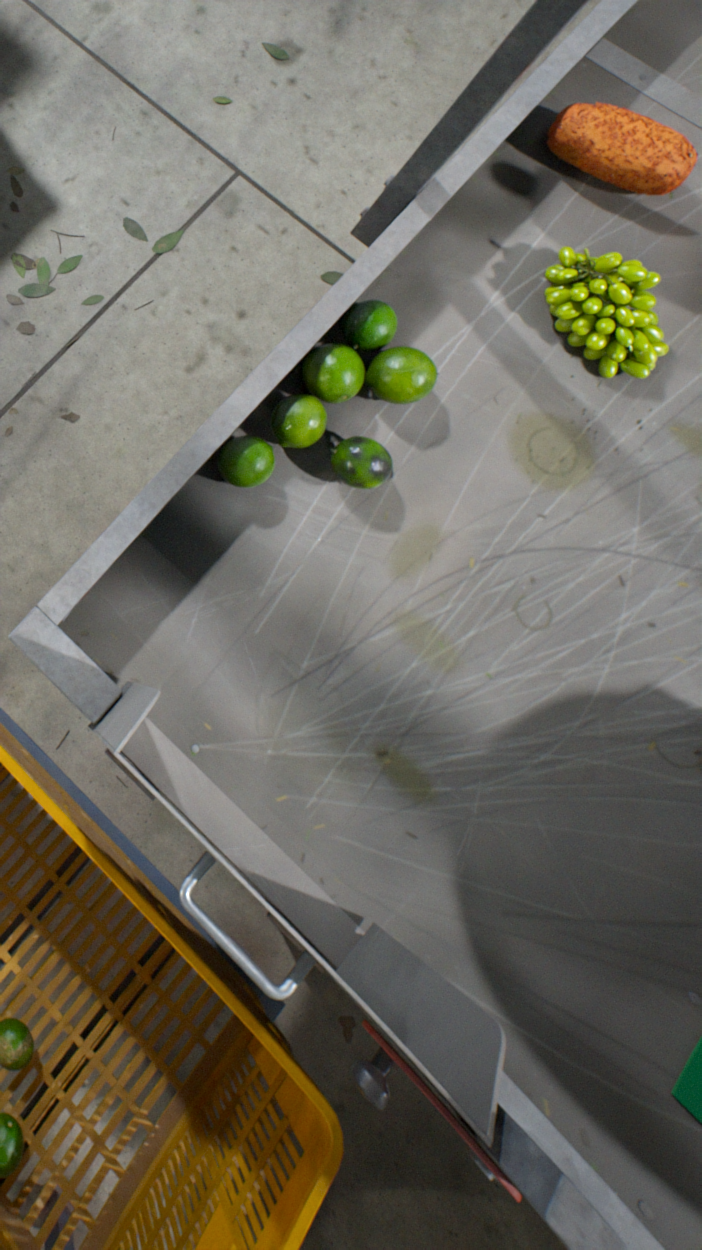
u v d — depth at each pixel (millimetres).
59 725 1579
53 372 1748
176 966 1481
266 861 875
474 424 983
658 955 855
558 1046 837
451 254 1035
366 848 876
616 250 1032
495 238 1039
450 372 998
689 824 880
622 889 867
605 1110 829
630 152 999
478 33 1924
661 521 952
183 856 1522
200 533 957
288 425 941
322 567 946
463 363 1001
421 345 1007
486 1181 1417
